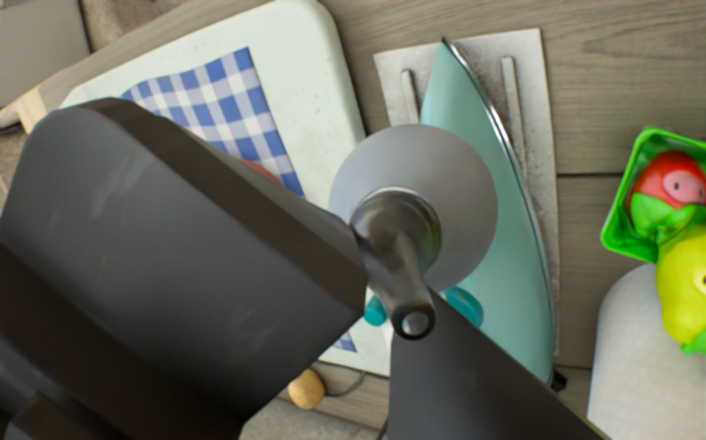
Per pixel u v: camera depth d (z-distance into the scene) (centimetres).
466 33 26.1
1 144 122.3
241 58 31.9
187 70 35.6
